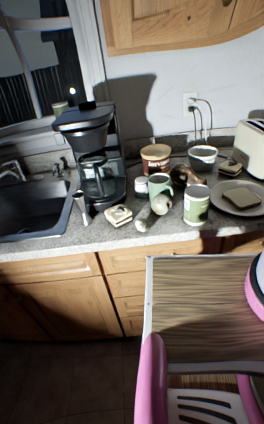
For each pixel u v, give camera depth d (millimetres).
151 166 944
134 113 1044
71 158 1151
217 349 339
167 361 338
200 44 620
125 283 894
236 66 907
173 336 370
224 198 791
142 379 303
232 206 759
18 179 1090
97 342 1330
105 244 709
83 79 995
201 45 622
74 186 1010
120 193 838
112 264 811
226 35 613
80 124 638
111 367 1200
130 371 1171
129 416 996
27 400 1103
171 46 622
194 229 697
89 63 874
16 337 1226
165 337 371
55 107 987
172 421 781
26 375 1188
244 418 782
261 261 367
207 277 452
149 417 258
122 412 1009
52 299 944
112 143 839
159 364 321
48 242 739
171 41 598
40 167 1174
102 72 901
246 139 856
